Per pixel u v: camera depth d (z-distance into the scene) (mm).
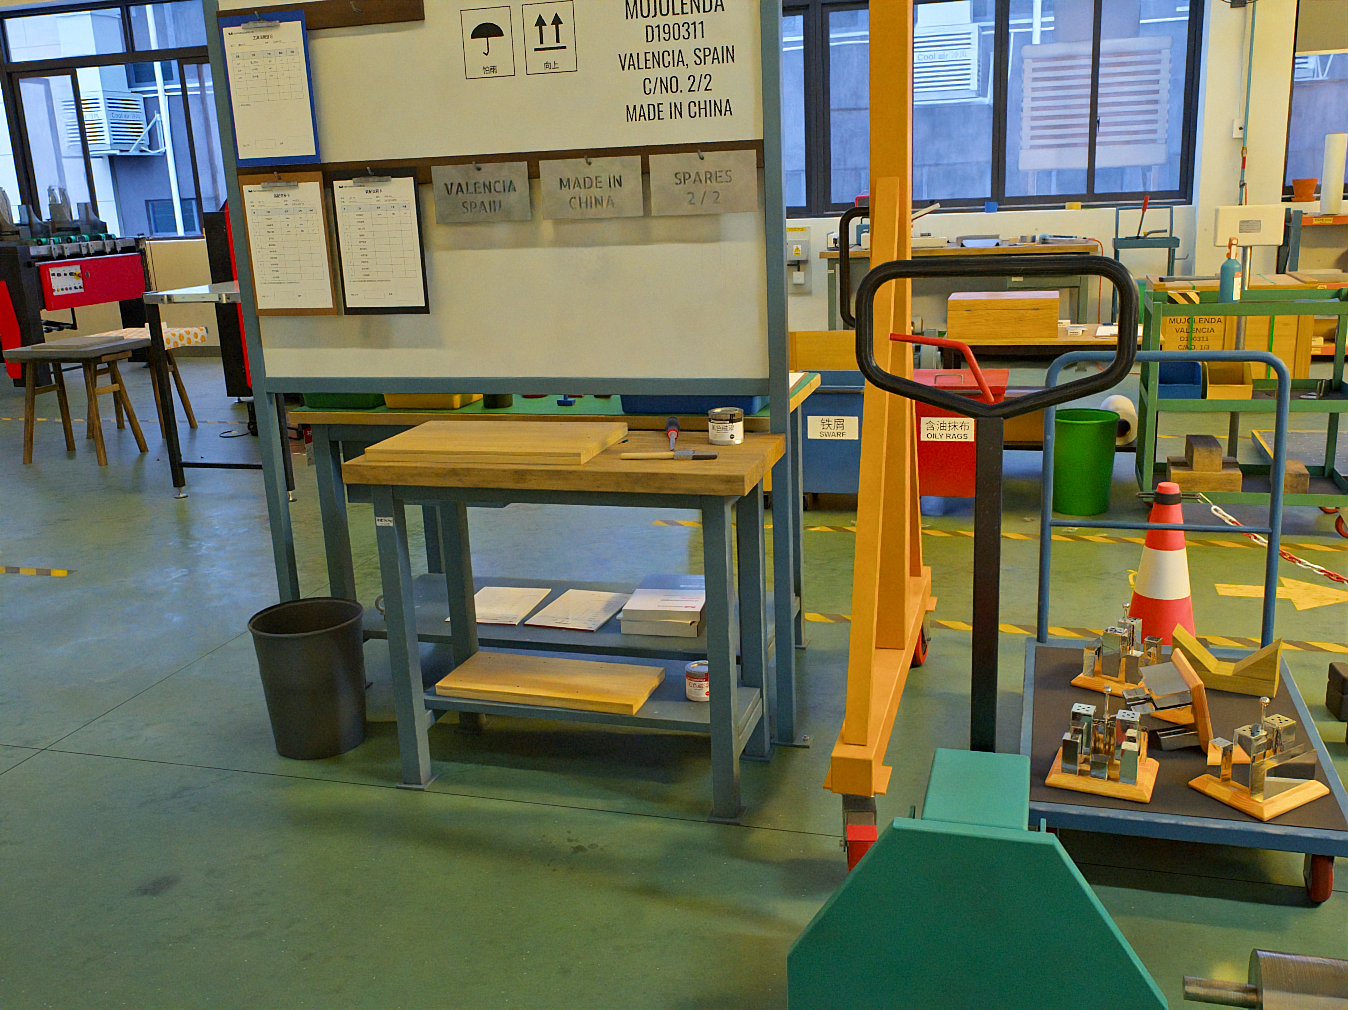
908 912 1795
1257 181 8106
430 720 2921
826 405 4882
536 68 2776
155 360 5648
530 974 2186
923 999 1825
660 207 2739
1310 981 1801
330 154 2974
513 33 2771
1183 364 4757
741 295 2775
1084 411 4982
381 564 2758
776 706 3240
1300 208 8221
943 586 4107
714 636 2569
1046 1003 1769
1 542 5177
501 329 2962
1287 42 7858
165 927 2378
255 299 3083
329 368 3124
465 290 2963
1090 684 2840
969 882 1756
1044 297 5252
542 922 2339
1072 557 4347
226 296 5384
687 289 2807
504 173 2822
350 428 3248
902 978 1826
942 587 4098
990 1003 1795
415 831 2692
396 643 2800
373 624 3444
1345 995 1780
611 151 2759
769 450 2639
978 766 1931
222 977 2217
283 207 2995
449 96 2851
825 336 5512
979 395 4701
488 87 2819
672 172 2711
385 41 2862
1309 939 2185
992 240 8426
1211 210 8227
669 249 2795
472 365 3009
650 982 2150
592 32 2720
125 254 9985
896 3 2499
